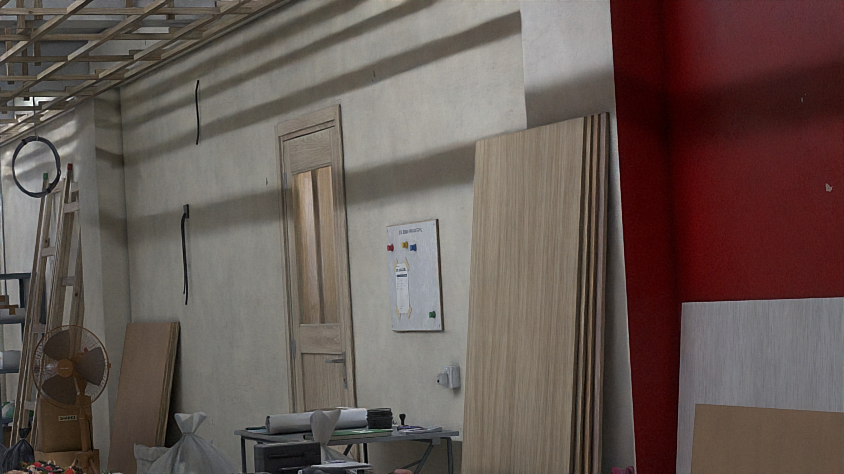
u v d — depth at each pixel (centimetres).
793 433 596.7
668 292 671.6
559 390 683.3
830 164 584.9
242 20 1039.5
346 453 935.6
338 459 792.4
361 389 964.3
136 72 1242.9
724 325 640.9
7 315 1660.1
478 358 749.5
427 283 876.3
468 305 838.6
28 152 1711.5
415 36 881.1
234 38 1135.5
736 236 635.7
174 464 1114.2
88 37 1080.4
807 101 594.8
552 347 690.6
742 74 628.3
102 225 1388.7
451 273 854.2
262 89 1090.8
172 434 1300.7
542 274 702.0
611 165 672.0
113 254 1390.4
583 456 671.7
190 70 1224.2
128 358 1365.1
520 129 783.4
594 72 680.7
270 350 1096.9
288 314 1060.9
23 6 1047.2
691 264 663.1
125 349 1377.0
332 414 800.5
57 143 1598.6
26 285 1744.7
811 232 595.7
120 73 1271.8
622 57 669.5
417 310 888.6
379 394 941.6
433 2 860.4
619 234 668.7
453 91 844.0
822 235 590.3
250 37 1107.2
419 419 895.6
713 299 650.7
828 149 585.6
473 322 756.1
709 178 649.8
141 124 1342.8
